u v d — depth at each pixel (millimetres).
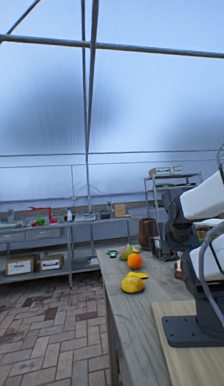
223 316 286
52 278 2741
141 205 3345
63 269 2422
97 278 2586
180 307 408
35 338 1456
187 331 318
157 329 354
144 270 681
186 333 314
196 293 315
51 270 2422
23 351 1329
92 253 3090
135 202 3333
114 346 937
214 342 292
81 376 1092
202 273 285
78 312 1773
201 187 294
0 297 2240
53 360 1226
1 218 2906
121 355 951
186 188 3235
